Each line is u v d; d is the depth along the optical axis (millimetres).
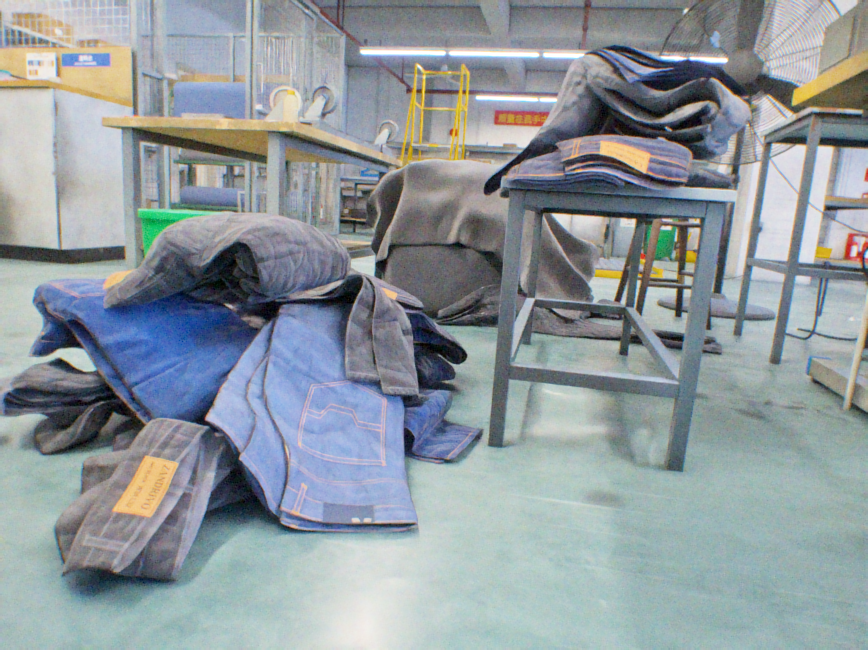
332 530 695
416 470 880
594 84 899
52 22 5172
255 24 4405
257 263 794
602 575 645
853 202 5461
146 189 7212
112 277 922
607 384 931
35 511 690
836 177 11536
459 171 2178
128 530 563
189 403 839
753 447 1062
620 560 676
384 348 944
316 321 984
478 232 2059
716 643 545
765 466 977
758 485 901
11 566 584
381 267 2321
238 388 806
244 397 794
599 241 6521
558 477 887
